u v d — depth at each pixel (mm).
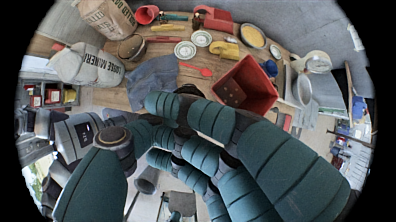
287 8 144
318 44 190
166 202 1339
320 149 1822
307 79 296
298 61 304
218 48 409
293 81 343
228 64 423
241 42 408
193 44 379
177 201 1067
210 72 414
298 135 1429
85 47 131
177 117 89
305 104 311
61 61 80
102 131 56
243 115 55
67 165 206
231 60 421
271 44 413
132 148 67
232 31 364
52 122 165
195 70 420
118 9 165
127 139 63
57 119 205
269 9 210
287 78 347
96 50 180
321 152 1874
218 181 67
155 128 100
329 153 2109
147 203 1560
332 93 455
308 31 175
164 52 399
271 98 314
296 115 787
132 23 287
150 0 263
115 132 60
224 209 59
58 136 186
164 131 100
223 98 439
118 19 206
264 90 333
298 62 305
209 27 367
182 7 340
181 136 93
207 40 392
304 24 157
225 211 58
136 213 1626
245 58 285
